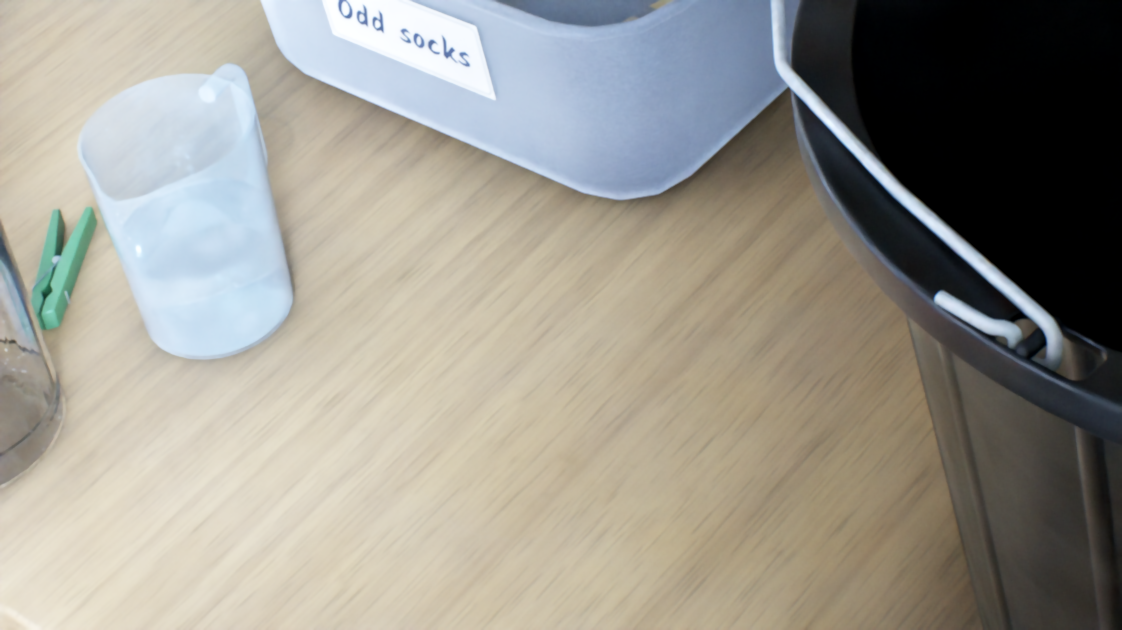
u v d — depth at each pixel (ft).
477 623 2.820
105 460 3.159
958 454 2.169
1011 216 2.532
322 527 2.990
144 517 3.062
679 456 2.968
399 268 3.350
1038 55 2.480
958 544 2.772
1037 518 2.043
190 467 3.118
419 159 3.535
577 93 3.236
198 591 2.944
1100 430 1.750
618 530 2.892
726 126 3.380
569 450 3.012
